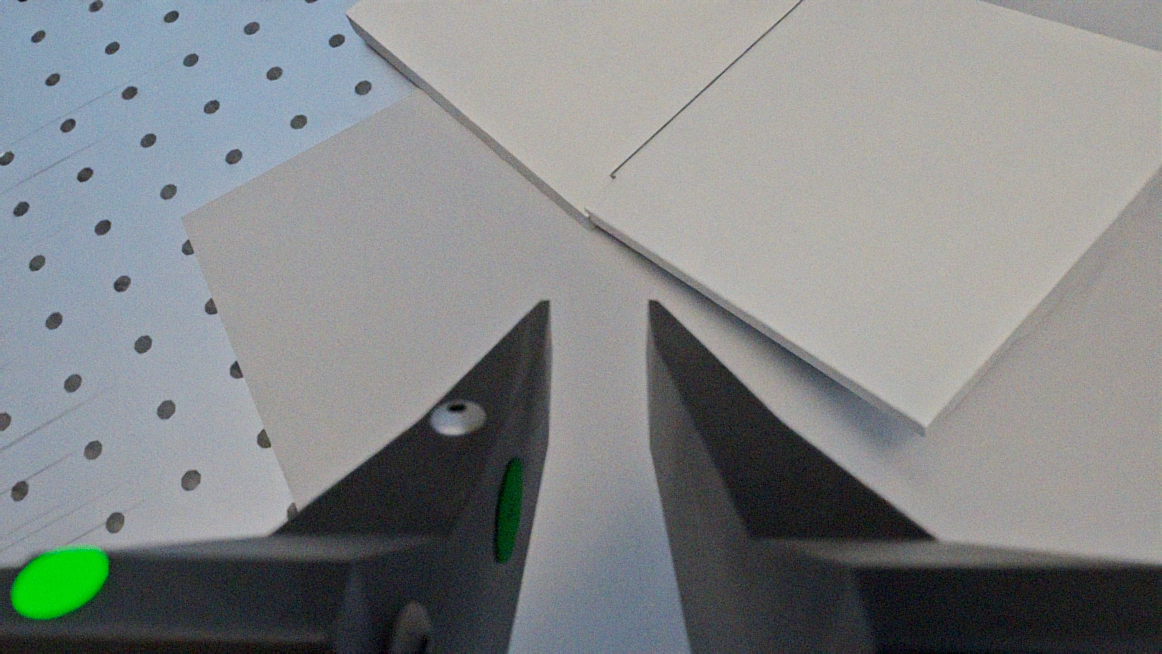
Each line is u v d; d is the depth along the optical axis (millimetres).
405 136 276
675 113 253
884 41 237
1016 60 217
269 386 249
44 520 246
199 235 272
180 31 311
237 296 262
